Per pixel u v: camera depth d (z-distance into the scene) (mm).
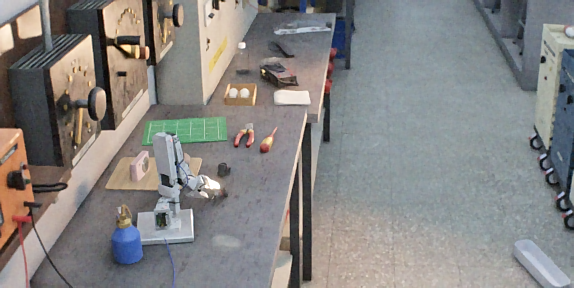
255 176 2369
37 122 1705
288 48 3732
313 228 3740
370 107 5214
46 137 1719
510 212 3828
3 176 1263
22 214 1344
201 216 2142
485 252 3487
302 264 3445
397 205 3935
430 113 5098
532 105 5217
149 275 1868
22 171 1280
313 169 3844
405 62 6120
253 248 1982
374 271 3377
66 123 1750
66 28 2006
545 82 4215
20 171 1278
